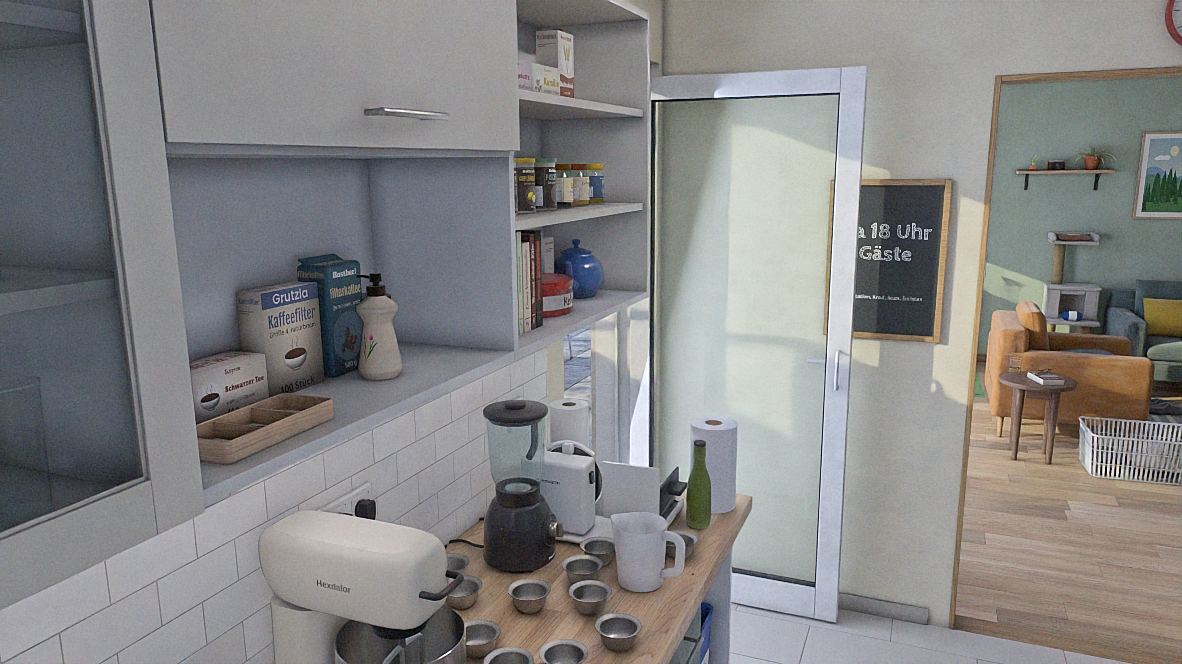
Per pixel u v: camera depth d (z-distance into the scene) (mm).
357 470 1664
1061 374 5252
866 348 3196
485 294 1579
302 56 980
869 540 3333
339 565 1233
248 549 1406
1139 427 5146
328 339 1370
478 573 1871
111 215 772
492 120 1402
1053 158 7065
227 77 880
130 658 1208
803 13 3057
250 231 1361
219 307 1312
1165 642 3175
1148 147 6785
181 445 858
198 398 1113
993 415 5479
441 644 1385
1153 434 5537
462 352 1570
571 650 1528
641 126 2206
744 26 3146
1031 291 7319
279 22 943
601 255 2320
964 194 2964
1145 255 6942
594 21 2165
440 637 1387
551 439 2377
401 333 1672
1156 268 6930
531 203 1797
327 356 1376
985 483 4738
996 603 3458
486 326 1591
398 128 1162
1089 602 3461
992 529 4148
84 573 1132
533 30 2235
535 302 1779
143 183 796
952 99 2922
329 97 1027
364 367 1366
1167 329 6447
